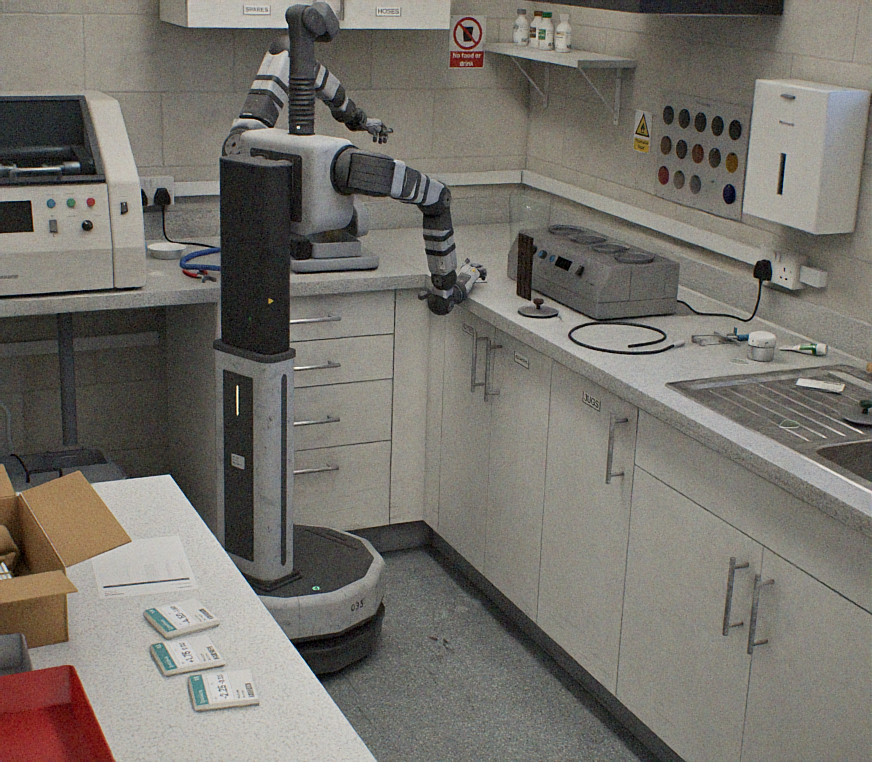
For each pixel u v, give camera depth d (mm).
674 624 3128
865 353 3378
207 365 4066
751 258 3738
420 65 4629
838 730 2646
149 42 4259
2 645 1833
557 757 3361
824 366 3328
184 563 2281
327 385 4127
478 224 4854
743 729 2927
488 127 4790
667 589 3142
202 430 4185
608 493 3339
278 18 4071
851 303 3436
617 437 3279
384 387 4204
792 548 2722
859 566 2550
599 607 3427
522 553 3780
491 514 3933
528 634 3938
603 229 4421
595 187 4479
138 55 4257
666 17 4039
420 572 4312
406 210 4733
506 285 4014
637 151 4239
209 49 4338
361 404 4189
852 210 3376
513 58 4620
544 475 3625
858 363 3376
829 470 2667
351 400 4172
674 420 3001
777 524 2758
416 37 4597
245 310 3461
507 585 3881
